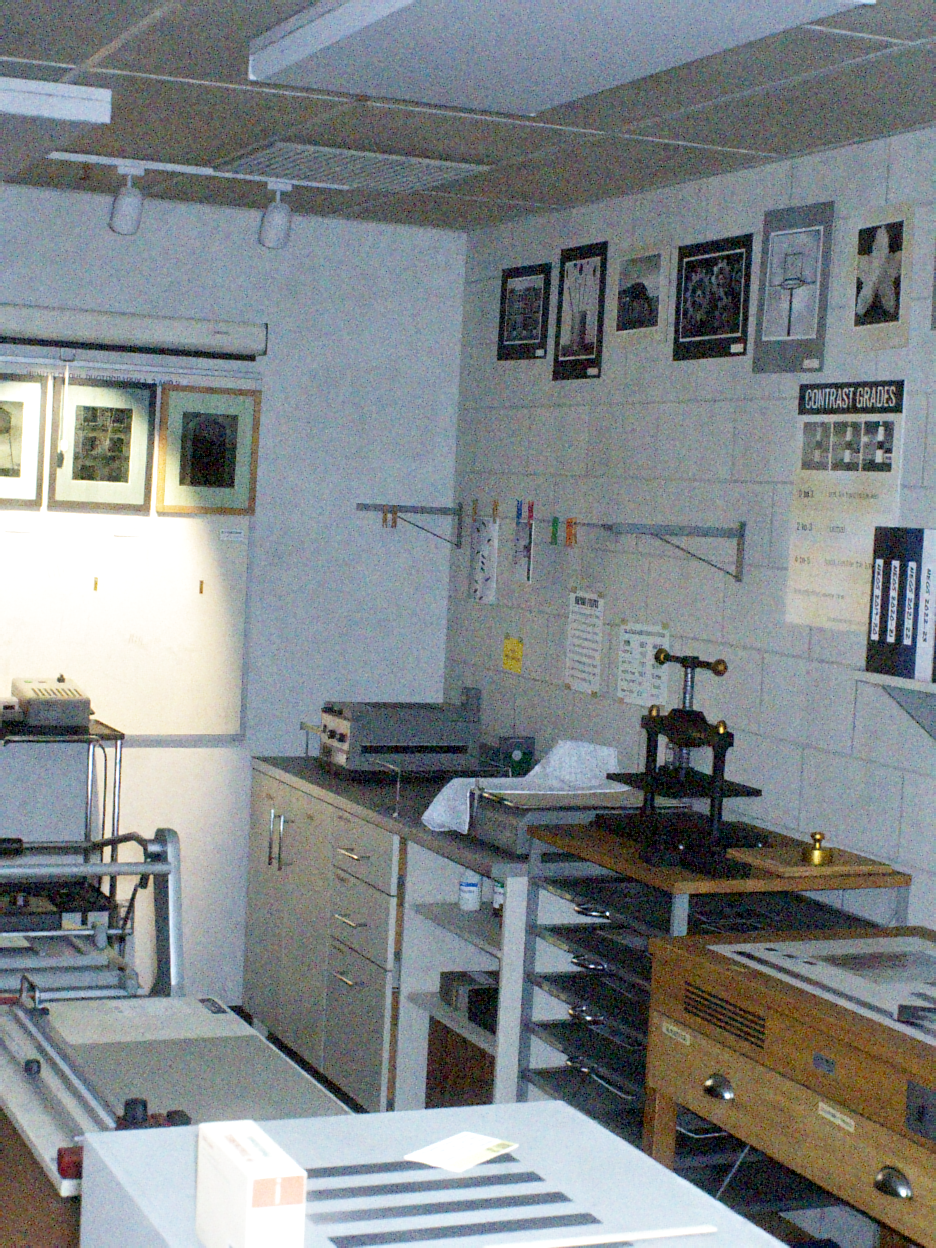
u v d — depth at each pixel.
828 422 4.912
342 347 6.771
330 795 6.060
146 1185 1.234
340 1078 5.947
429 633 6.967
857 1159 3.591
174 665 6.623
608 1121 4.652
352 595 6.851
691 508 5.506
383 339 6.823
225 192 6.263
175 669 6.625
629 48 3.584
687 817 5.013
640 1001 4.819
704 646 5.429
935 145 4.558
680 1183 1.289
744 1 3.202
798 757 5.009
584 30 3.464
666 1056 4.210
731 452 5.326
